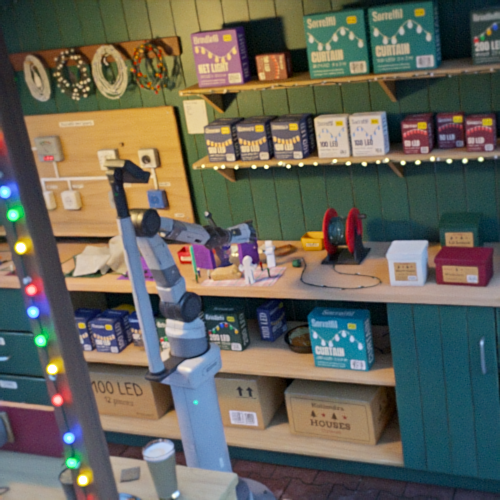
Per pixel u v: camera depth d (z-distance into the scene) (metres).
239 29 3.425
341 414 3.632
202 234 3.180
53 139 4.092
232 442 3.815
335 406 3.629
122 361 3.920
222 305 3.855
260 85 3.387
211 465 3.298
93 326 3.988
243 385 3.809
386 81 3.284
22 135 1.417
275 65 3.426
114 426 4.100
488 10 2.978
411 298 3.135
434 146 3.334
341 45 3.237
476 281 3.098
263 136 3.498
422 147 3.250
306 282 3.388
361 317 3.405
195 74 3.739
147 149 3.904
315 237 3.756
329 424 3.681
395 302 3.184
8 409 2.529
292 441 3.746
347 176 3.636
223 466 3.331
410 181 3.529
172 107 3.812
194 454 3.285
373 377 3.423
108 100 3.975
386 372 3.445
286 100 3.612
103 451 1.641
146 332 2.997
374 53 3.195
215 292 3.488
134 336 4.011
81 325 4.016
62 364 1.534
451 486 3.475
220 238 3.260
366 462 3.603
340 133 3.368
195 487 2.286
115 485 1.680
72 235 4.161
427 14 3.066
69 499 2.285
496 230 3.462
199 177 3.939
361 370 3.483
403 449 3.428
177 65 3.759
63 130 4.098
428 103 3.372
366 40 3.199
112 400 4.161
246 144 3.539
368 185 3.613
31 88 4.051
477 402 3.206
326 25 3.229
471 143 3.169
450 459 3.355
